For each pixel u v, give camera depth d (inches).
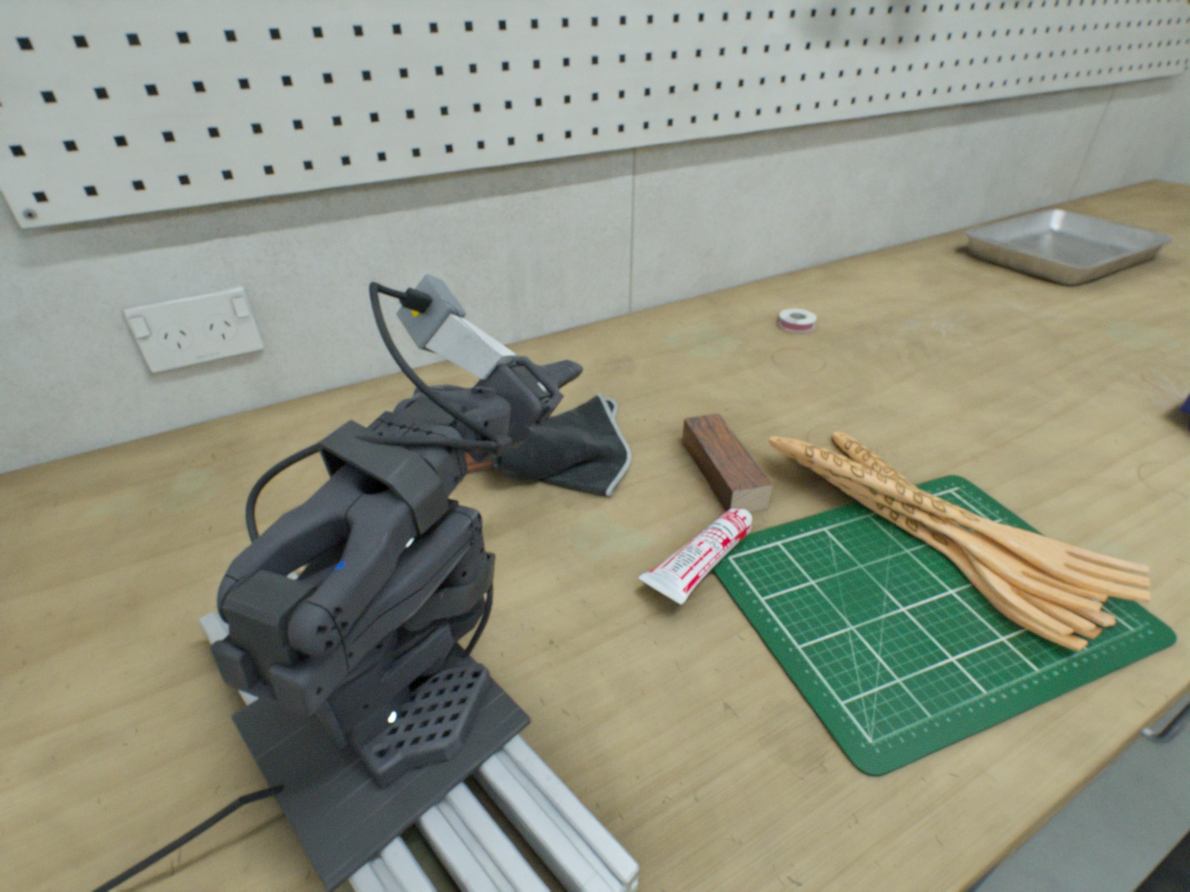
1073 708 17.53
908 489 22.46
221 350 28.32
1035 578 20.11
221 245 26.62
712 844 14.85
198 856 14.76
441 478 13.11
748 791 15.82
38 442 26.93
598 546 22.77
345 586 10.67
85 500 25.11
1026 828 15.14
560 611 20.42
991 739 16.84
